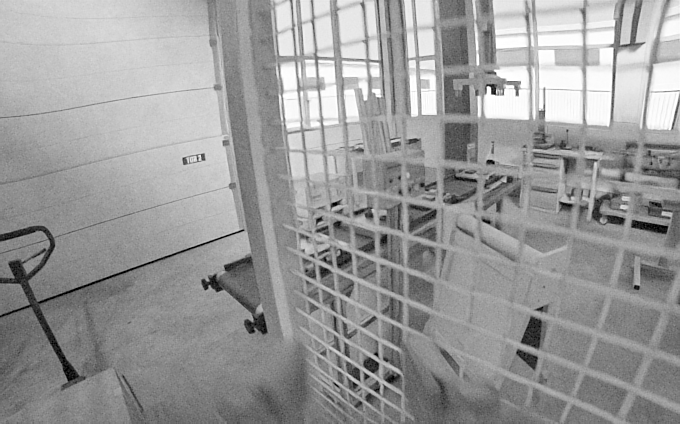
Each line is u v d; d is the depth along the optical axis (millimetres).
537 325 1031
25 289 1128
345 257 1255
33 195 2504
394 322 383
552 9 176
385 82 6019
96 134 2901
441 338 1349
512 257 1021
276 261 527
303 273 516
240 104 480
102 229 3074
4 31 2209
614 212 3356
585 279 2485
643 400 1325
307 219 4209
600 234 3273
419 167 1255
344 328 1250
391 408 1598
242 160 521
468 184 2190
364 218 1619
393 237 1304
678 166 3084
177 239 3731
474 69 233
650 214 3102
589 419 1285
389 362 1542
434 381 87
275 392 85
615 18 3094
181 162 3610
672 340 1650
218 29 3536
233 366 1975
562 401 1421
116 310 2594
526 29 197
